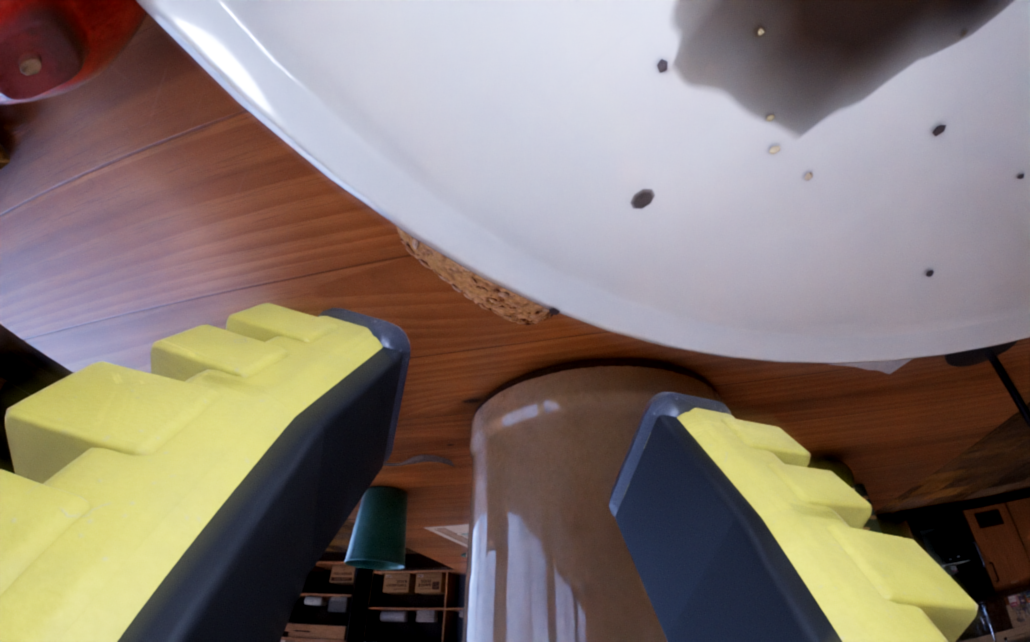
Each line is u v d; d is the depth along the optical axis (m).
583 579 0.242
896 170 0.081
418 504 0.629
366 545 0.510
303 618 4.847
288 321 0.051
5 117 0.160
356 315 0.059
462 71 0.067
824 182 0.084
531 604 0.247
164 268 0.245
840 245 0.097
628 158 0.080
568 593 0.241
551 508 0.273
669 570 0.050
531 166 0.082
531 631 0.238
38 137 0.171
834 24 0.060
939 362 0.337
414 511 0.660
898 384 0.365
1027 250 0.096
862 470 0.550
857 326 0.122
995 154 0.076
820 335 0.124
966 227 0.092
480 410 0.365
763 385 0.362
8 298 0.260
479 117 0.074
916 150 0.077
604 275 0.105
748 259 0.101
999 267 0.102
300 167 0.196
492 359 0.326
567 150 0.079
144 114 0.170
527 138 0.077
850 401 0.389
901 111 0.071
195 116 0.173
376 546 0.510
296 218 0.219
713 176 0.083
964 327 0.120
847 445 0.476
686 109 0.073
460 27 0.062
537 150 0.079
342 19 0.061
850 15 0.058
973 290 0.109
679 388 0.317
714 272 0.104
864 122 0.073
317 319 0.054
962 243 0.096
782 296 0.111
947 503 3.731
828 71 0.066
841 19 0.059
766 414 0.406
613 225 0.093
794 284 0.108
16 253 0.228
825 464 0.488
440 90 0.070
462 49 0.065
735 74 0.067
